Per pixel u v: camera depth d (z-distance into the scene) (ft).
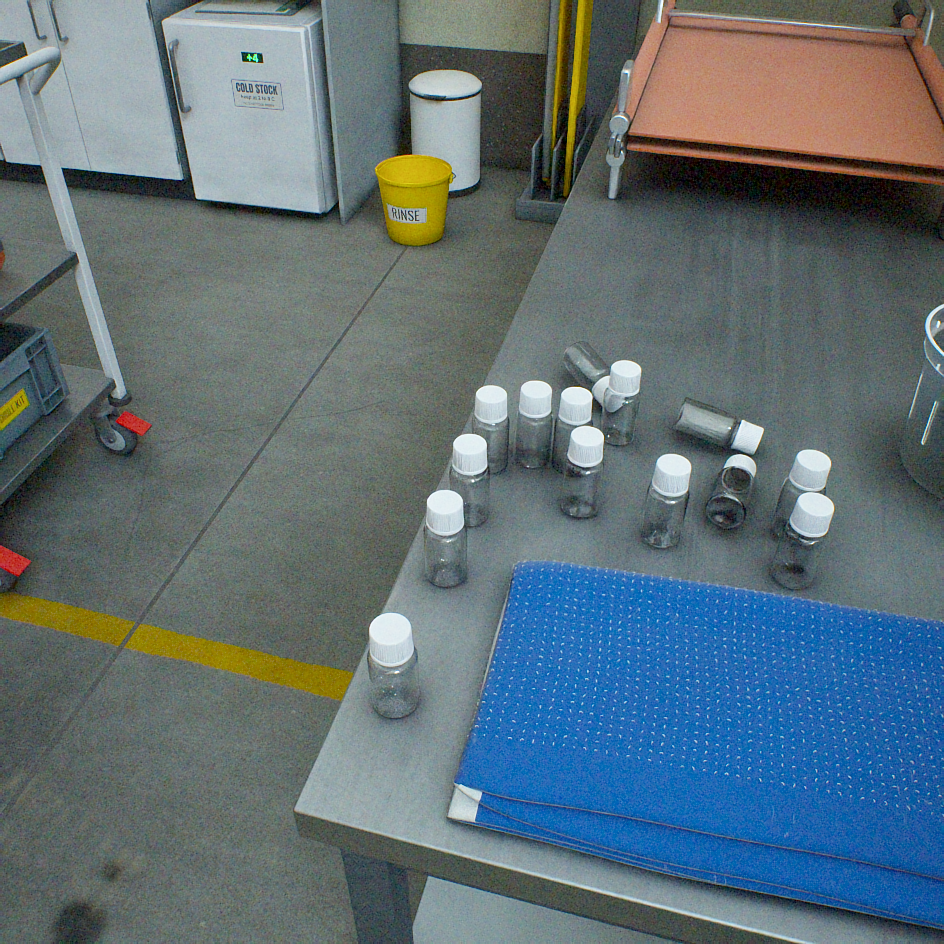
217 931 3.997
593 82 9.940
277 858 4.265
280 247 9.268
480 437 2.622
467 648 2.383
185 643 5.271
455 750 2.144
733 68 5.217
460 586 2.554
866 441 3.076
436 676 2.312
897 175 4.162
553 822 1.943
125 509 6.169
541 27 9.806
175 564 5.767
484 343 7.834
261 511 6.159
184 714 4.890
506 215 9.884
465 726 2.196
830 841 1.888
